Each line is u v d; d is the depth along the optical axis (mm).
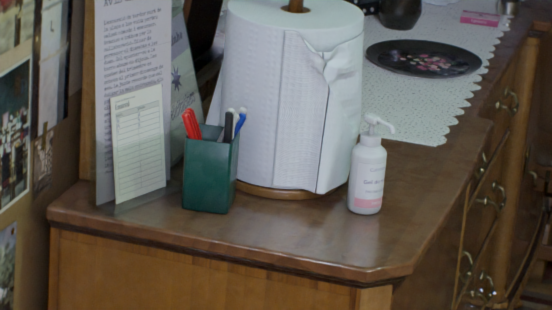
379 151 2280
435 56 3028
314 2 2367
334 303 2194
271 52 2253
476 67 2962
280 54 2251
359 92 2331
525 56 3370
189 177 2256
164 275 2257
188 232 2203
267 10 2309
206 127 2296
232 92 2314
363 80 2870
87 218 2236
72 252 2288
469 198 3036
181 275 2249
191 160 2247
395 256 2181
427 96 2815
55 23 2249
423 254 2223
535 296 4296
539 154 3710
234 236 2202
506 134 3399
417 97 2805
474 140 2629
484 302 3355
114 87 2229
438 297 2561
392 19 3160
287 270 2183
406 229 2269
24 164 2233
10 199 2208
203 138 2302
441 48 3065
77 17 2325
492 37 3183
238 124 2263
